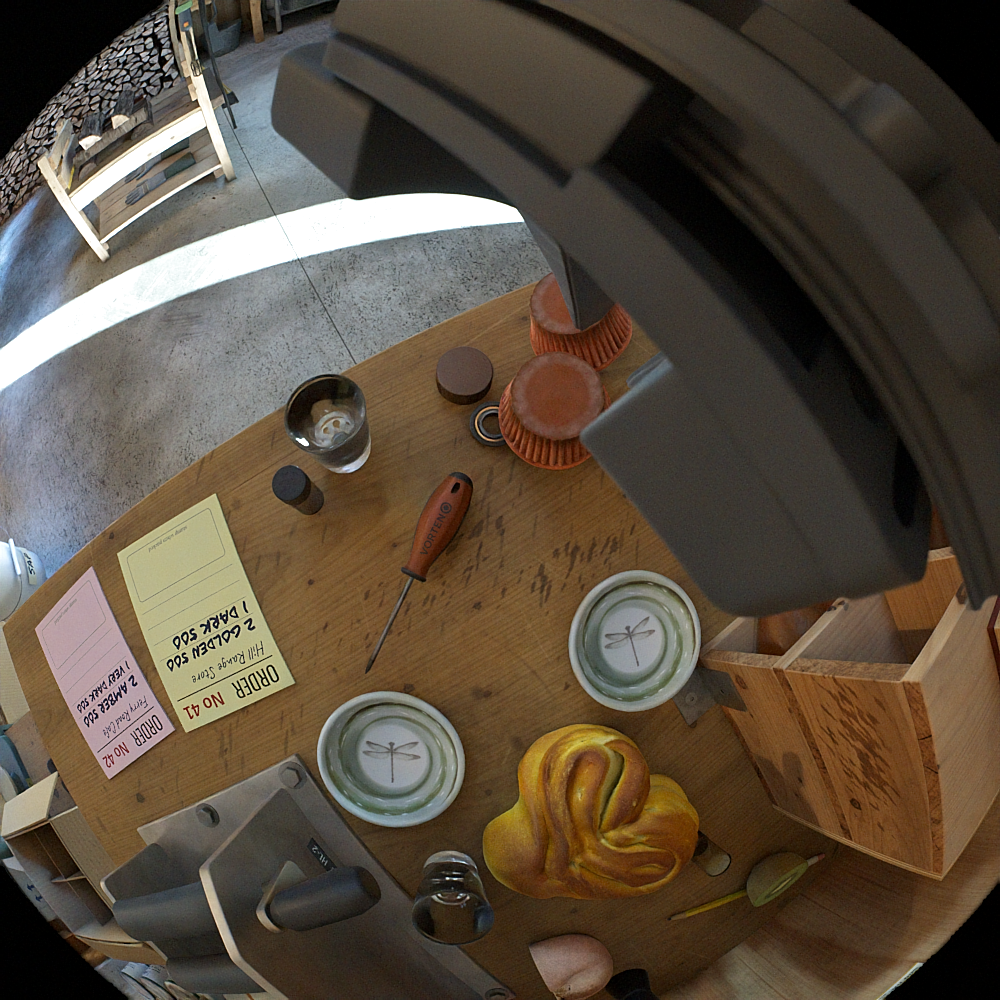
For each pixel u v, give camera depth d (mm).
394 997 174
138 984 259
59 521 1080
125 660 280
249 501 320
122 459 1150
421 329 1336
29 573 934
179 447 1183
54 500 1087
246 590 306
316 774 289
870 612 243
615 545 346
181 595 298
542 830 264
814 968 193
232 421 1218
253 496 321
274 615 307
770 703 257
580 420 279
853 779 196
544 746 301
